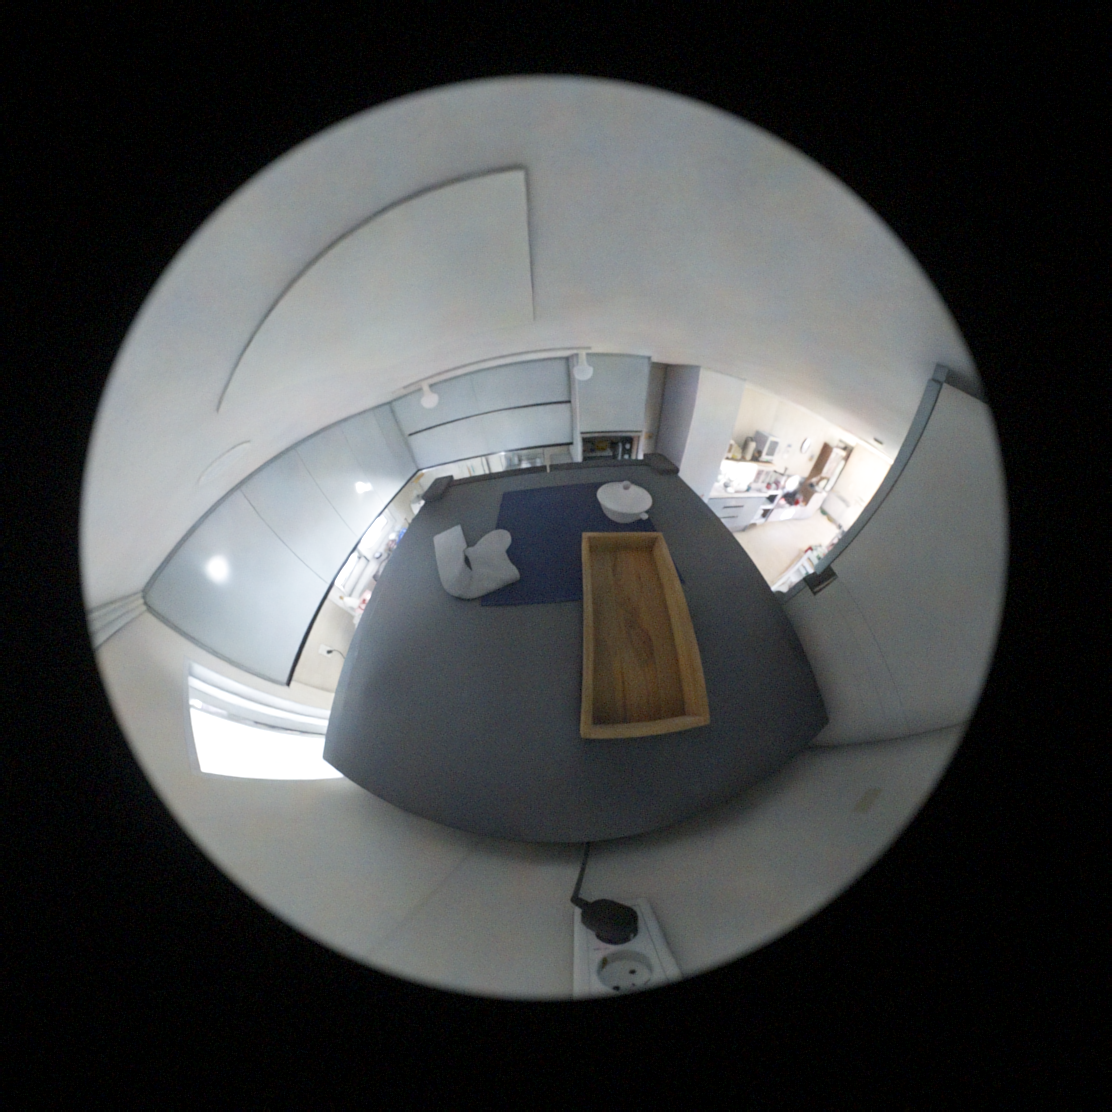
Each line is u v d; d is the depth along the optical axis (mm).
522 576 364
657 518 436
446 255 62
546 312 282
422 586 370
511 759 159
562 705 208
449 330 271
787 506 2236
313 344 85
